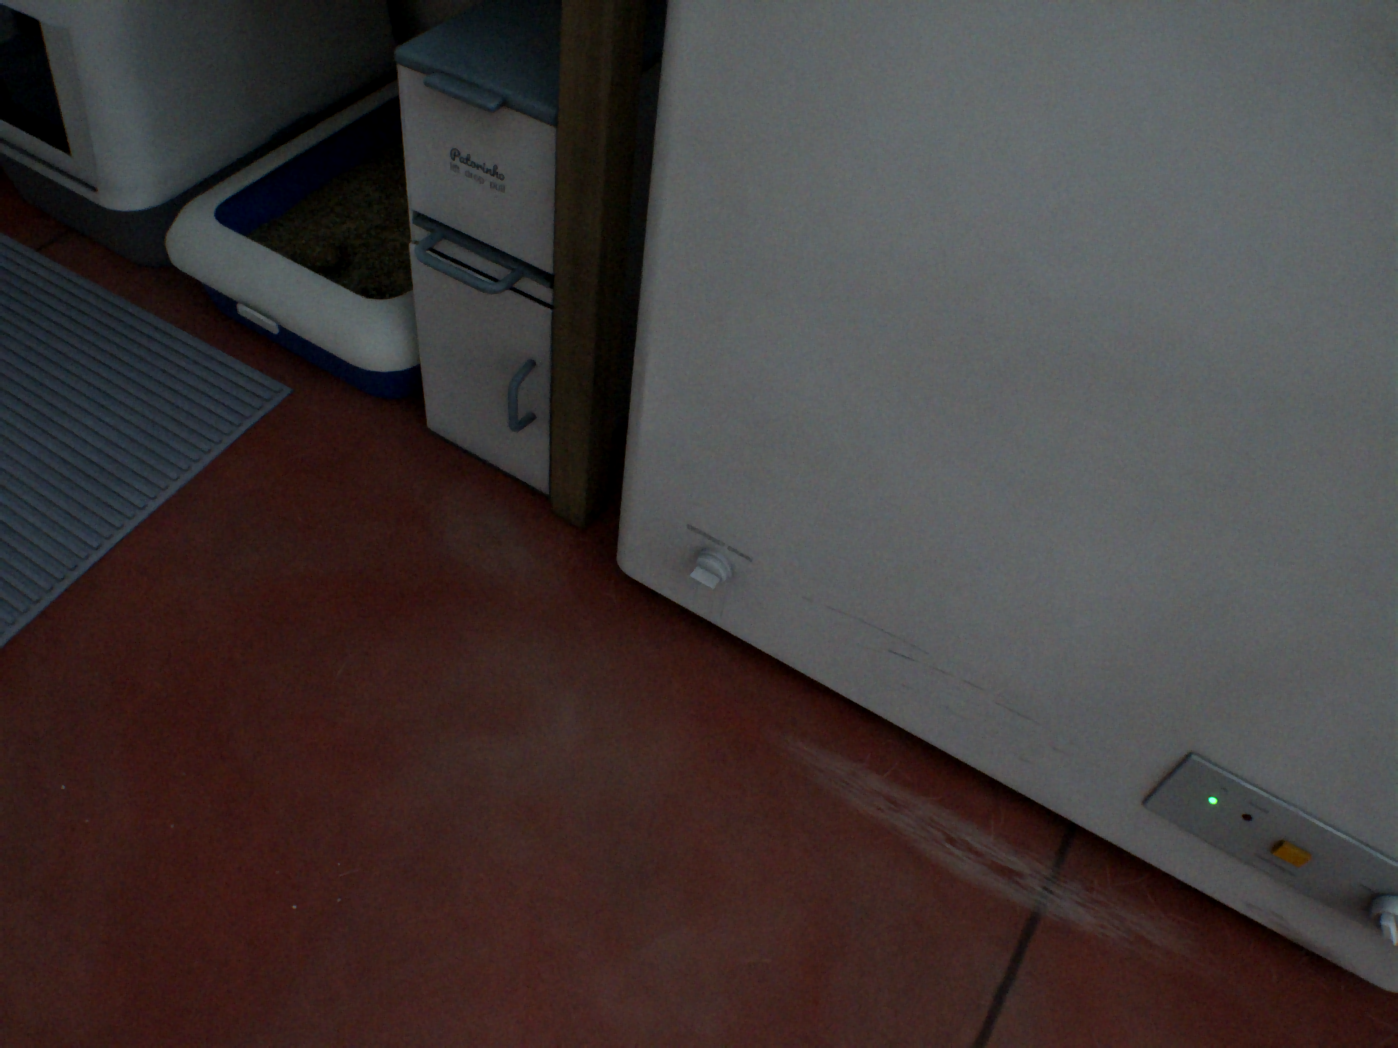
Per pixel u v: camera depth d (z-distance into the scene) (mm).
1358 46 443
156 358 1214
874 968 866
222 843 872
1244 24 464
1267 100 480
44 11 1062
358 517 1105
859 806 959
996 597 798
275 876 861
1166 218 546
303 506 1106
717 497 897
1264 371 570
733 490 880
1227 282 550
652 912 879
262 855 870
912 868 926
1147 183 540
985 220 606
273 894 851
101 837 861
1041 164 565
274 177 1317
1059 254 594
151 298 1284
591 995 830
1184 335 584
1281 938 910
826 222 665
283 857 872
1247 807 790
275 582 1043
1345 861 768
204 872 854
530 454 1100
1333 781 730
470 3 1401
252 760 923
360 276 1276
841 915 893
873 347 710
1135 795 858
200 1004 788
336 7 1321
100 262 1318
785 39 597
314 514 1101
